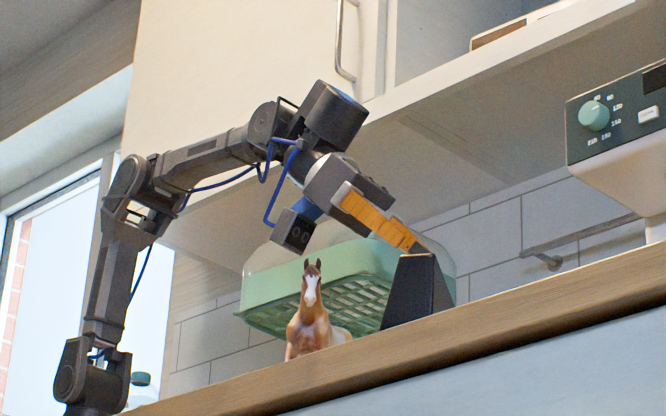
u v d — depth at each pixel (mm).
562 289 1066
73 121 3282
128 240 1825
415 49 1894
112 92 3153
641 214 1492
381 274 1712
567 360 1062
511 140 1906
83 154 3411
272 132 1589
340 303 1798
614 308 1038
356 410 1216
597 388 1030
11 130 3371
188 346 2482
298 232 1548
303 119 1596
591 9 1586
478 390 1118
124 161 1827
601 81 1758
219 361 2398
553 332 1088
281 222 1547
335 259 1739
